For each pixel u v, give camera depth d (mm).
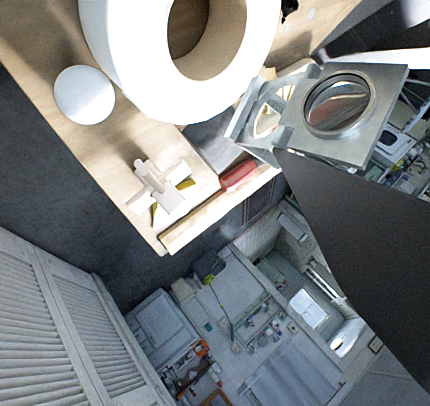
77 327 1173
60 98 157
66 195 1260
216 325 3089
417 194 3851
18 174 1013
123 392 1140
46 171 1097
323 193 53
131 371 1372
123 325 1676
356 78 68
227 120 288
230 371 2821
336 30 68
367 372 2683
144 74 162
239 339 2873
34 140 971
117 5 124
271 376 2727
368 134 64
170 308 2773
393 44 62
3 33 132
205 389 2740
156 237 422
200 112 222
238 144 117
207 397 2698
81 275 1660
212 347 2964
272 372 2747
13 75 151
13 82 788
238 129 112
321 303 5606
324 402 2595
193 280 3315
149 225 384
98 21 134
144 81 165
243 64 217
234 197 485
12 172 989
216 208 466
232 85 226
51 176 1131
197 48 226
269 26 204
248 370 2815
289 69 333
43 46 152
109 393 1005
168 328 2663
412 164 3970
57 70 168
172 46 215
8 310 809
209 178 409
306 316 5592
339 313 5485
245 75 227
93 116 170
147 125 257
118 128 236
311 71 81
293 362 2727
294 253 5597
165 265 2677
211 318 3135
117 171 271
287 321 3060
